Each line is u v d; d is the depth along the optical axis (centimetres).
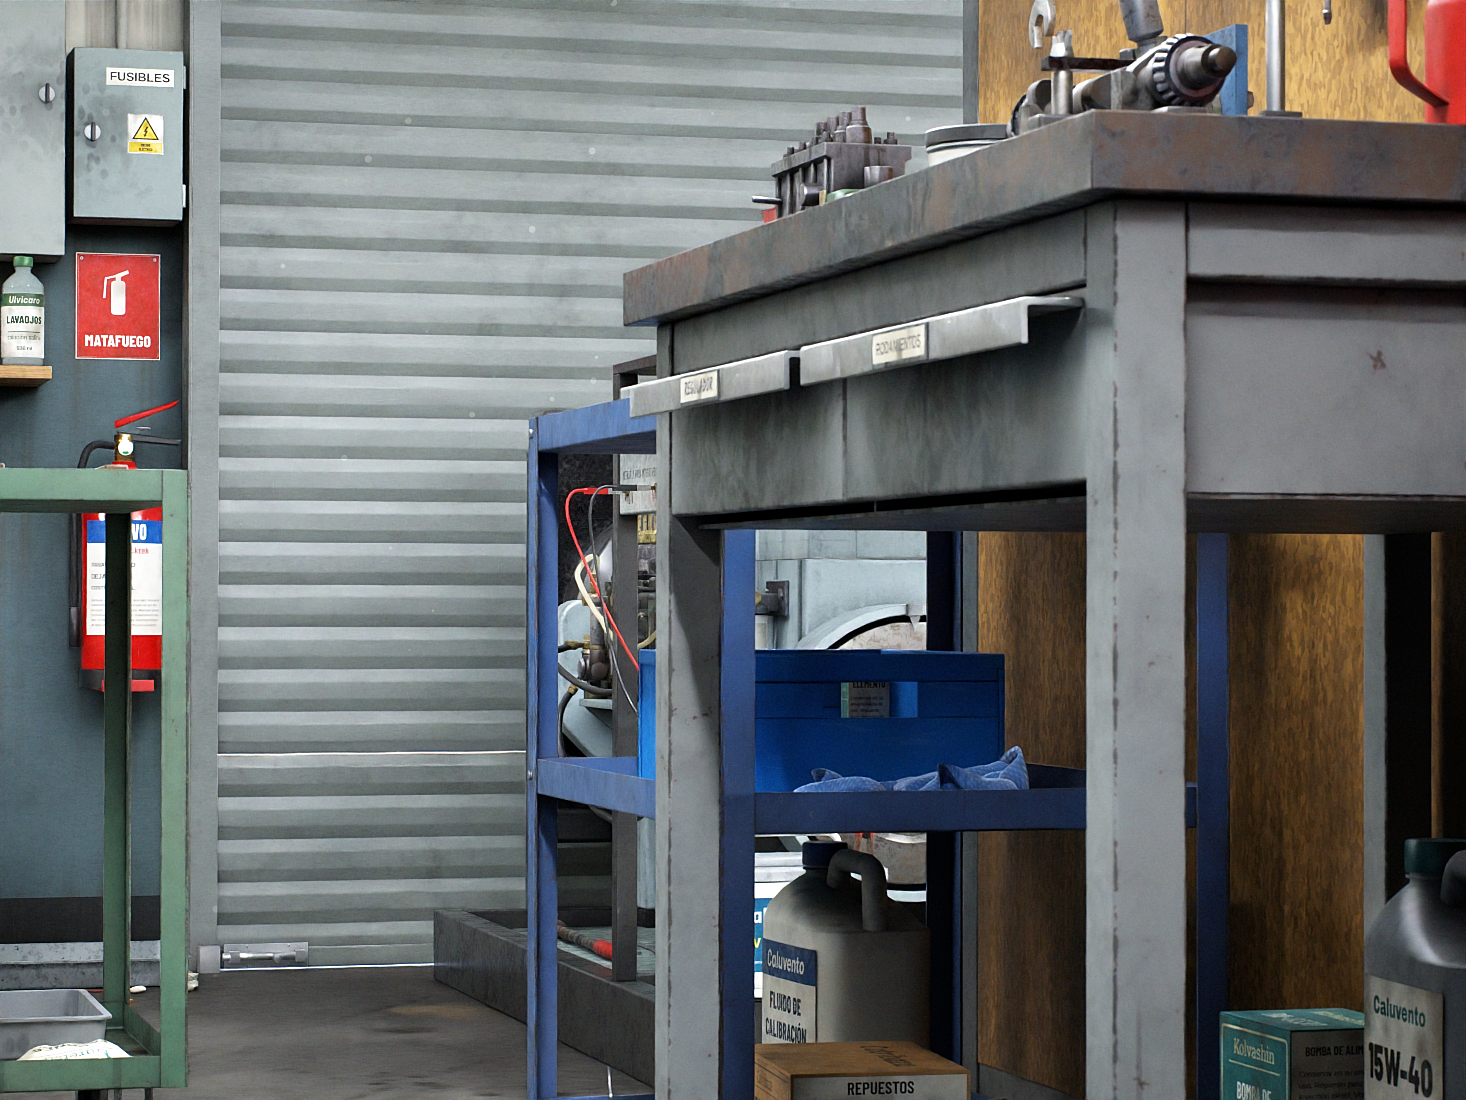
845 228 219.7
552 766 357.4
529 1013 365.1
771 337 242.2
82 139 643.0
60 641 653.2
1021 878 375.1
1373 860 283.6
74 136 642.6
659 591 268.8
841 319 227.6
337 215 663.5
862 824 302.3
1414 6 290.9
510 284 672.0
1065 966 363.0
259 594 656.8
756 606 543.3
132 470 399.5
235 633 655.7
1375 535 283.6
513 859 667.9
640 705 361.5
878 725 333.3
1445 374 191.9
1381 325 190.9
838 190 334.9
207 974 645.8
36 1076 395.8
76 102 642.8
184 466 655.9
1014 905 377.0
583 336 676.1
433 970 639.2
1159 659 184.1
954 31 697.9
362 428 663.1
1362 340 190.6
